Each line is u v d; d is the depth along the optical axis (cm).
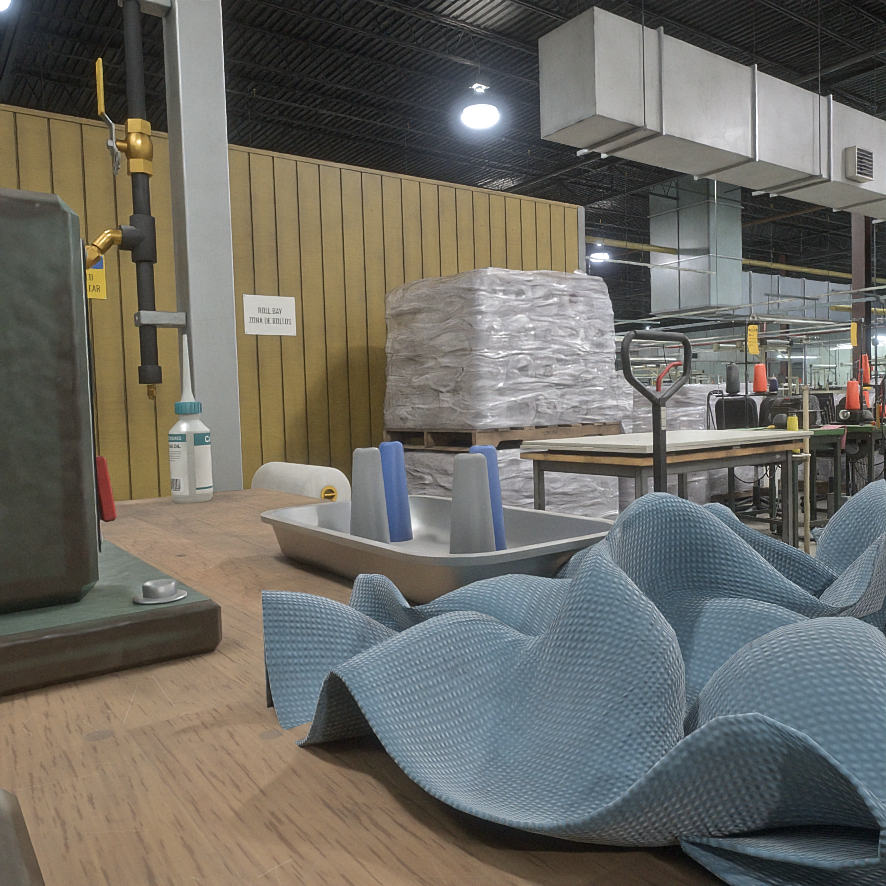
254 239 497.1
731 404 632.7
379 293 552.5
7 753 22.8
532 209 636.1
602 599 21.4
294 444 516.5
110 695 27.3
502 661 23.6
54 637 28.1
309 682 25.6
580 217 667.8
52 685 28.4
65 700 26.9
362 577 31.1
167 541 59.6
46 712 25.9
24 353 29.9
